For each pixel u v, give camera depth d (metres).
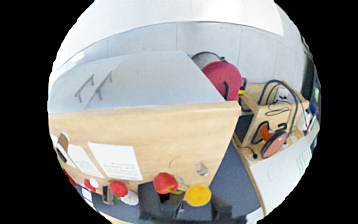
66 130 0.261
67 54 0.158
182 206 0.485
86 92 0.401
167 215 0.126
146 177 0.434
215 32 1.026
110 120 0.275
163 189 0.365
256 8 0.179
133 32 0.909
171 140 0.339
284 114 0.870
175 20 0.190
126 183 0.456
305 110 0.920
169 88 0.431
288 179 0.613
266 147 0.710
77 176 0.436
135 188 0.491
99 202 0.504
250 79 1.353
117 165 0.368
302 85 1.614
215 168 0.473
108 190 0.440
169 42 1.022
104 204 0.513
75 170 0.394
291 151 0.879
